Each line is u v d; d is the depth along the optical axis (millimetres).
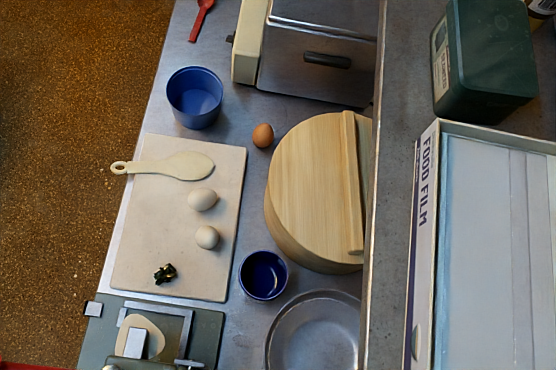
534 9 497
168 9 2022
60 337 1513
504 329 379
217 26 1039
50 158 1726
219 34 1032
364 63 848
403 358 395
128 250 828
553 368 372
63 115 1793
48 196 1675
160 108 952
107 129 1791
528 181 431
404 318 410
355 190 743
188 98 962
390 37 520
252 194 905
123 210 868
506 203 420
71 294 1564
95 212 1671
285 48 840
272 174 773
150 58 1924
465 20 455
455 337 372
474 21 456
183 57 1001
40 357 1486
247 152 936
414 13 536
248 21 906
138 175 880
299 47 832
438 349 368
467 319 379
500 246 405
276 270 843
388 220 441
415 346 376
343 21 790
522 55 447
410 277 416
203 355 781
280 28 793
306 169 783
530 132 493
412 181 459
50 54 1883
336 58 837
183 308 804
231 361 793
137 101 1847
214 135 942
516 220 415
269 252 792
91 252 1620
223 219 866
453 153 433
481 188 423
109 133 1786
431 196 405
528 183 430
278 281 838
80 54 1897
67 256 1607
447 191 418
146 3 2021
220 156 911
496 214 415
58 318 1533
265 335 741
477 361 368
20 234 1617
